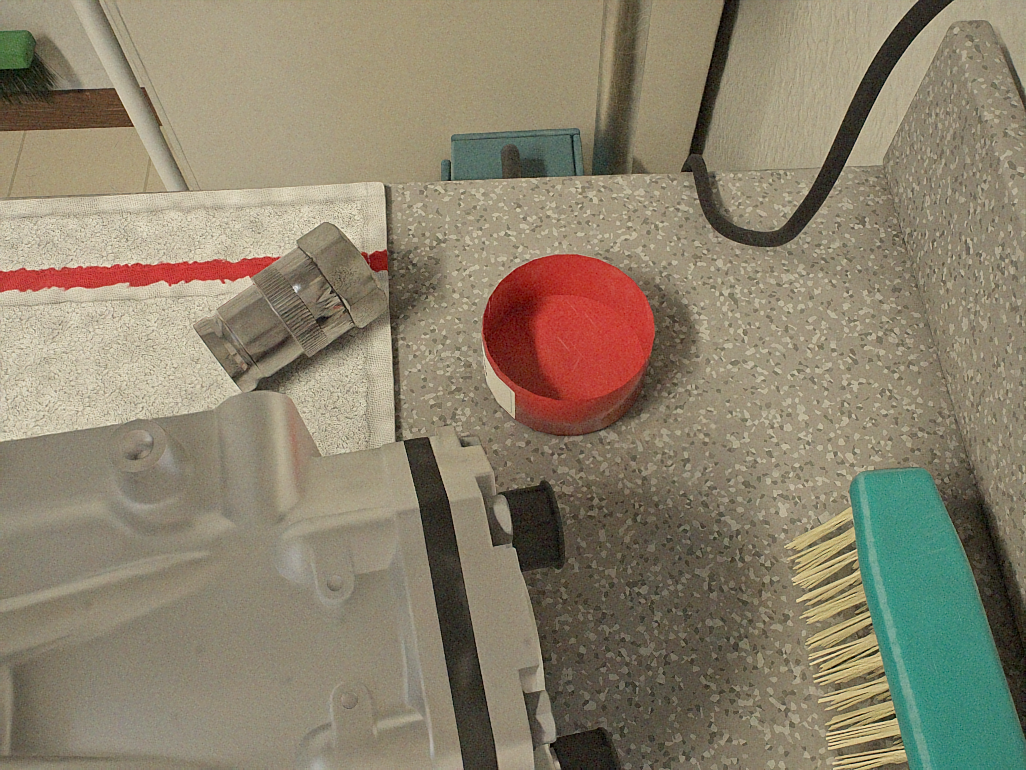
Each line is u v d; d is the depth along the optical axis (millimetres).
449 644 227
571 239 454
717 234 455
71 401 408
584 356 419
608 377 414
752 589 374
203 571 237
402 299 438
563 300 433
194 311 430
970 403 393
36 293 434
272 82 873
